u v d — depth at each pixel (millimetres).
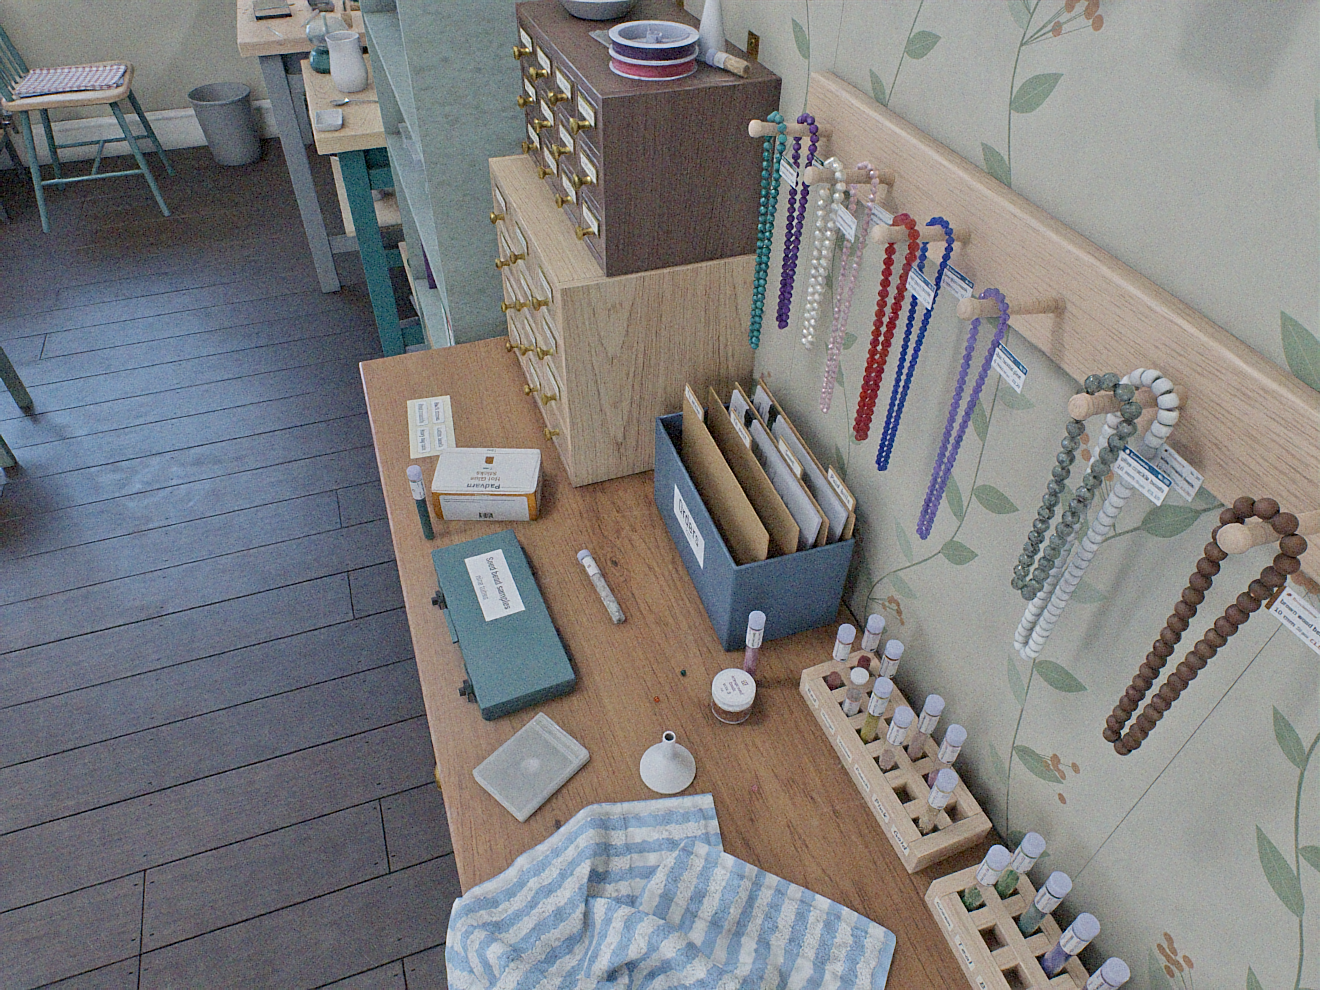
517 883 689
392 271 3010
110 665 1788
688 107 788
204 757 1640
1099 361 497
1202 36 412
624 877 694
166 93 3640
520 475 991
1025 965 627
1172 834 548
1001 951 634
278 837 1529
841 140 700
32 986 1341
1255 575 451
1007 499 631
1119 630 554
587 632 884
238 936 1405
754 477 861
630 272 881
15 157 3438
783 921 675
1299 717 445
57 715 1698
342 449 2308
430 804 1582
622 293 887
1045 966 627
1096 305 490
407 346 2440
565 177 937
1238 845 500
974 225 572
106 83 3015
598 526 996
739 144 830
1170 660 519
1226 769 497
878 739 769
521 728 801
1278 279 404
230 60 3645
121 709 1712
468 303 1307
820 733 803
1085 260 491
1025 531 620
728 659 863
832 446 874
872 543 840
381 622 1887
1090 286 491
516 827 731
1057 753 641
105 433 2338
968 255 585
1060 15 488
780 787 763
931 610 765
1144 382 438
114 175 3158
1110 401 427
